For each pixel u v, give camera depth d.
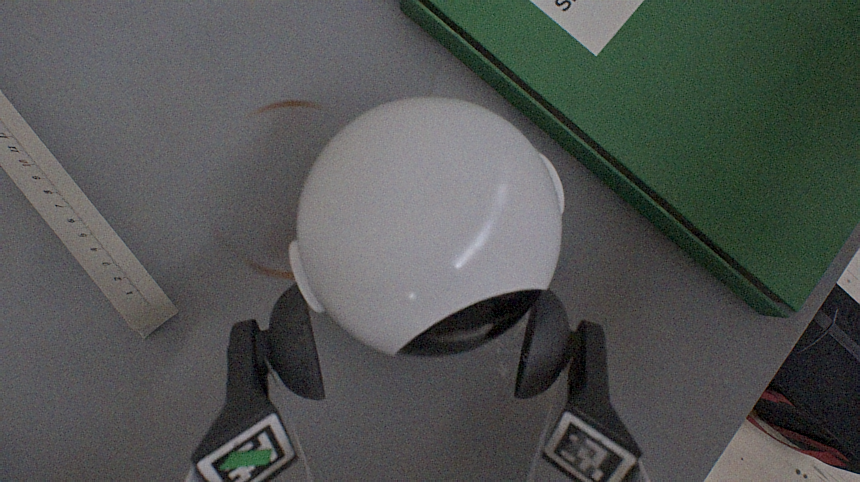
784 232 0.207
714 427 0.213
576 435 0.093
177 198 0.204
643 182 0.205
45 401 0.189
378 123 0.091
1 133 0.188
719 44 0.216
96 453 0.188
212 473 0.083
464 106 0.096
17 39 0.206
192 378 0.195
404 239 0.080
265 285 0.203
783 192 0.209
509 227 0.084
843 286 1.029
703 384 0.215
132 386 0.193
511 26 0.207
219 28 0.215
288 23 0.218
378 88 0.218
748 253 0.204
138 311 0.184
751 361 0.219
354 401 0.200
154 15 0.213
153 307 0.191
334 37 0.219
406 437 0.200
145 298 0.191
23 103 0.203
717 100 0.212
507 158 0.088
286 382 0.107
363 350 0.203
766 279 0.203
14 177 0.180
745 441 0.966
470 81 0.223
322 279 0.093
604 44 0.210
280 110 0.213
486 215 0.081
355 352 0.203
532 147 0.101
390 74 0.220
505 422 0.205
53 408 0.189
